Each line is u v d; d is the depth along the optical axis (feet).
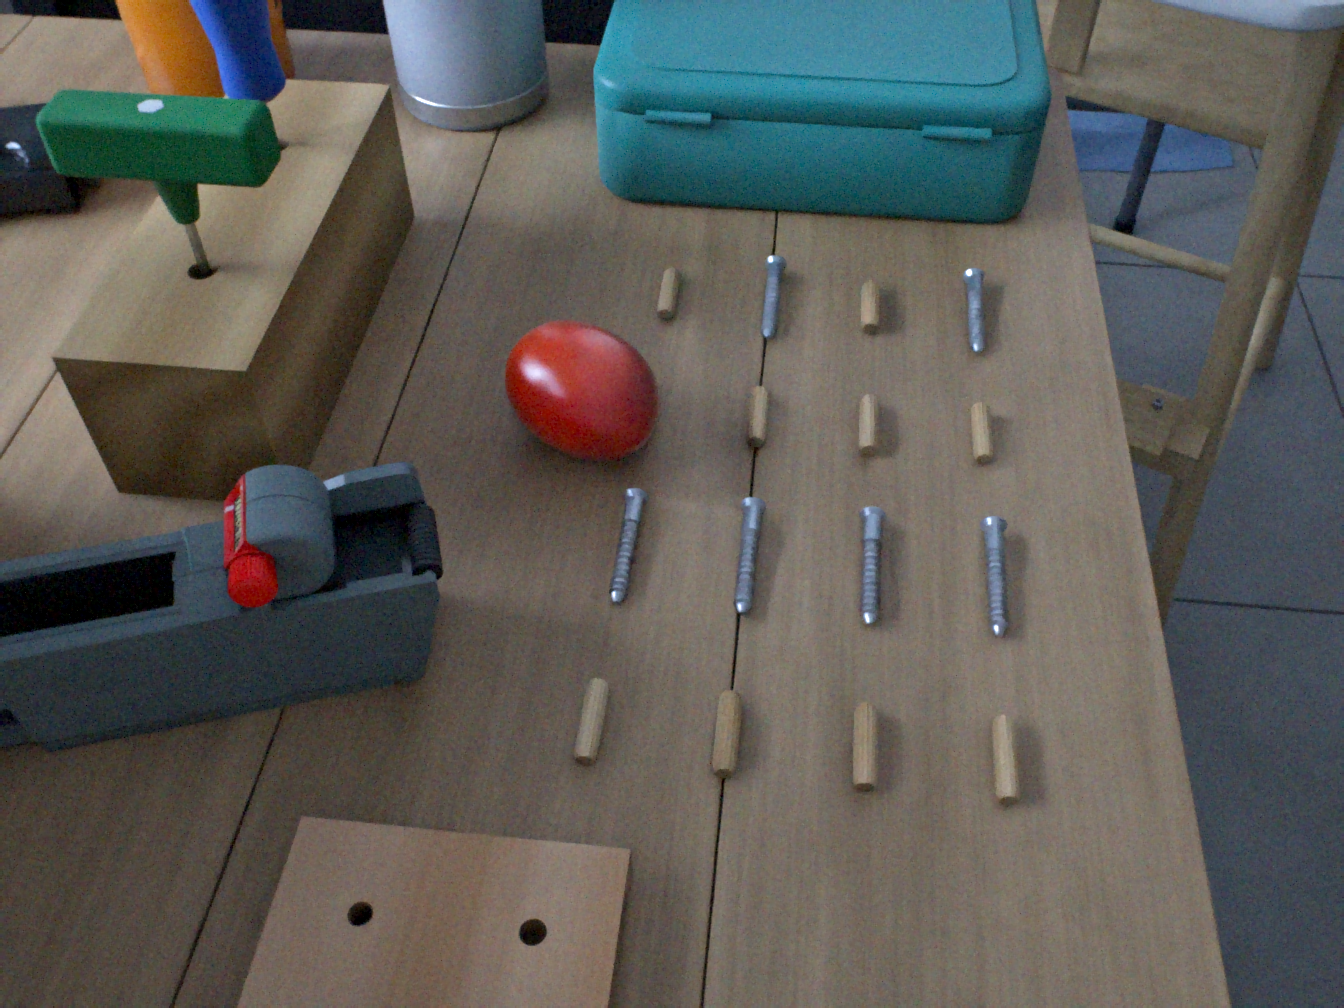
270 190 1.654
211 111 1.379
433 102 2.132
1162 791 1.317
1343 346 5.508
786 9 2.010
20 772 1.336
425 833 1.231
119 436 1.525
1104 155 6.500
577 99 2.238
